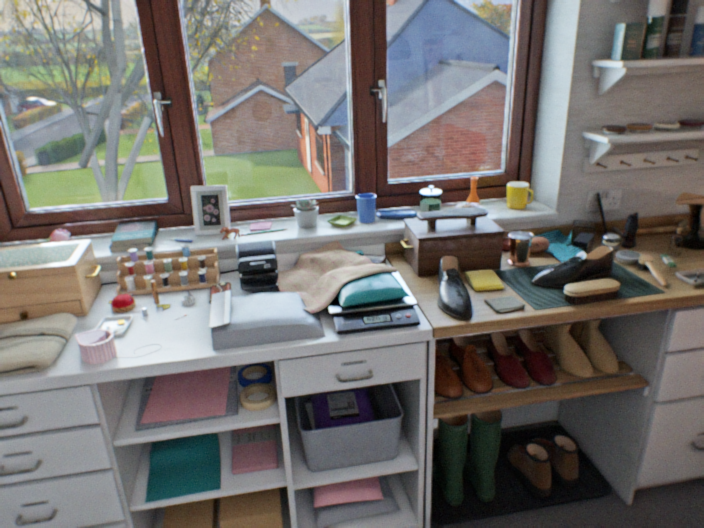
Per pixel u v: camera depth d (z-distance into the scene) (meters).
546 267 1.943
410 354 1.629
